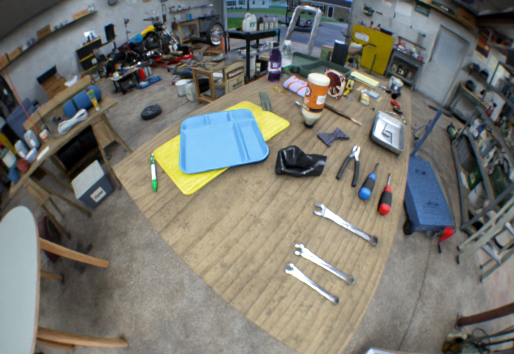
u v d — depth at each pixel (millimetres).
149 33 2984
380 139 560
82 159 1554
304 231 405
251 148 557
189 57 3649
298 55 1178
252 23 1895
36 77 2101
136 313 872
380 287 999
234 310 959
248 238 394
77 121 914
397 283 996
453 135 2043
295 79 829
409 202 1285
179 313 918
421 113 2659
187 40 5127
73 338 386
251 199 456
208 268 350
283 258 367
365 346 753
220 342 825
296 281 336
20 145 624
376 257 357
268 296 318
